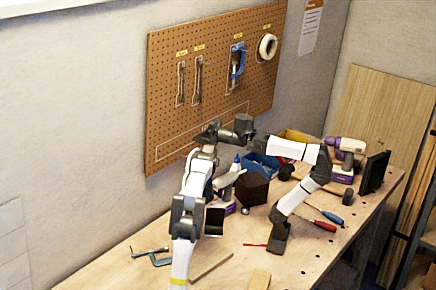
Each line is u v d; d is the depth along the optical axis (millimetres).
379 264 3192
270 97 2434
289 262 1823
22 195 1401
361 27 2933
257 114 2383
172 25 1675
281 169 2322
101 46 1447
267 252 1862
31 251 1506
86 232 1686
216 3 1836
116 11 1447
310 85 2863
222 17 1859
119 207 1788
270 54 2208
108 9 1420
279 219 1850
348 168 2322
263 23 2125
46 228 1524
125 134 1673
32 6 1195
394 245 2918
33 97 1314
